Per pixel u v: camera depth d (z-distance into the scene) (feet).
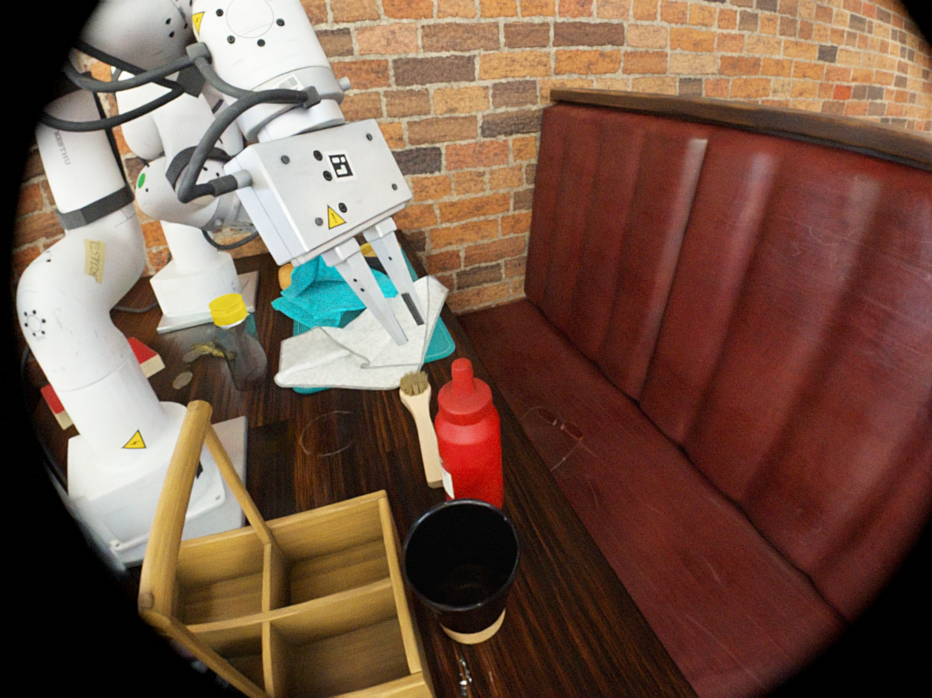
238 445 1.589
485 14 3.388
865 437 1.587
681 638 1.752
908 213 1.382
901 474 1.443
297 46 0.862
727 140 2.127
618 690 0.897
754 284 2.054
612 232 3.075
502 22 3.466
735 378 2.203
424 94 3.481
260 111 0.856
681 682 0.894
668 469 2.622
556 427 2.983
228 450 1.565
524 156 4.062
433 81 3.465
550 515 1.355
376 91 3.330
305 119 0.899
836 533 1.720
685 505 2.393
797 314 1.851
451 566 1.109
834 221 1.657
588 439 2.872
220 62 0.826
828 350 1.742
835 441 1.710
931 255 1.318
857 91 5.603
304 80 0.871
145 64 0.907
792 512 1.911
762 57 4.663
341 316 2.504
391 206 1.119
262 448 1.628
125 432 1.146
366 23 3.091
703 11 4.123
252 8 0.802
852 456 1.639
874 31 5.265
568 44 3.759
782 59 4.794
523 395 3.297
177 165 1.487
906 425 1.449
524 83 3.763
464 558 1.118
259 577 1.141
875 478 1.565
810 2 4.600
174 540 0.596
